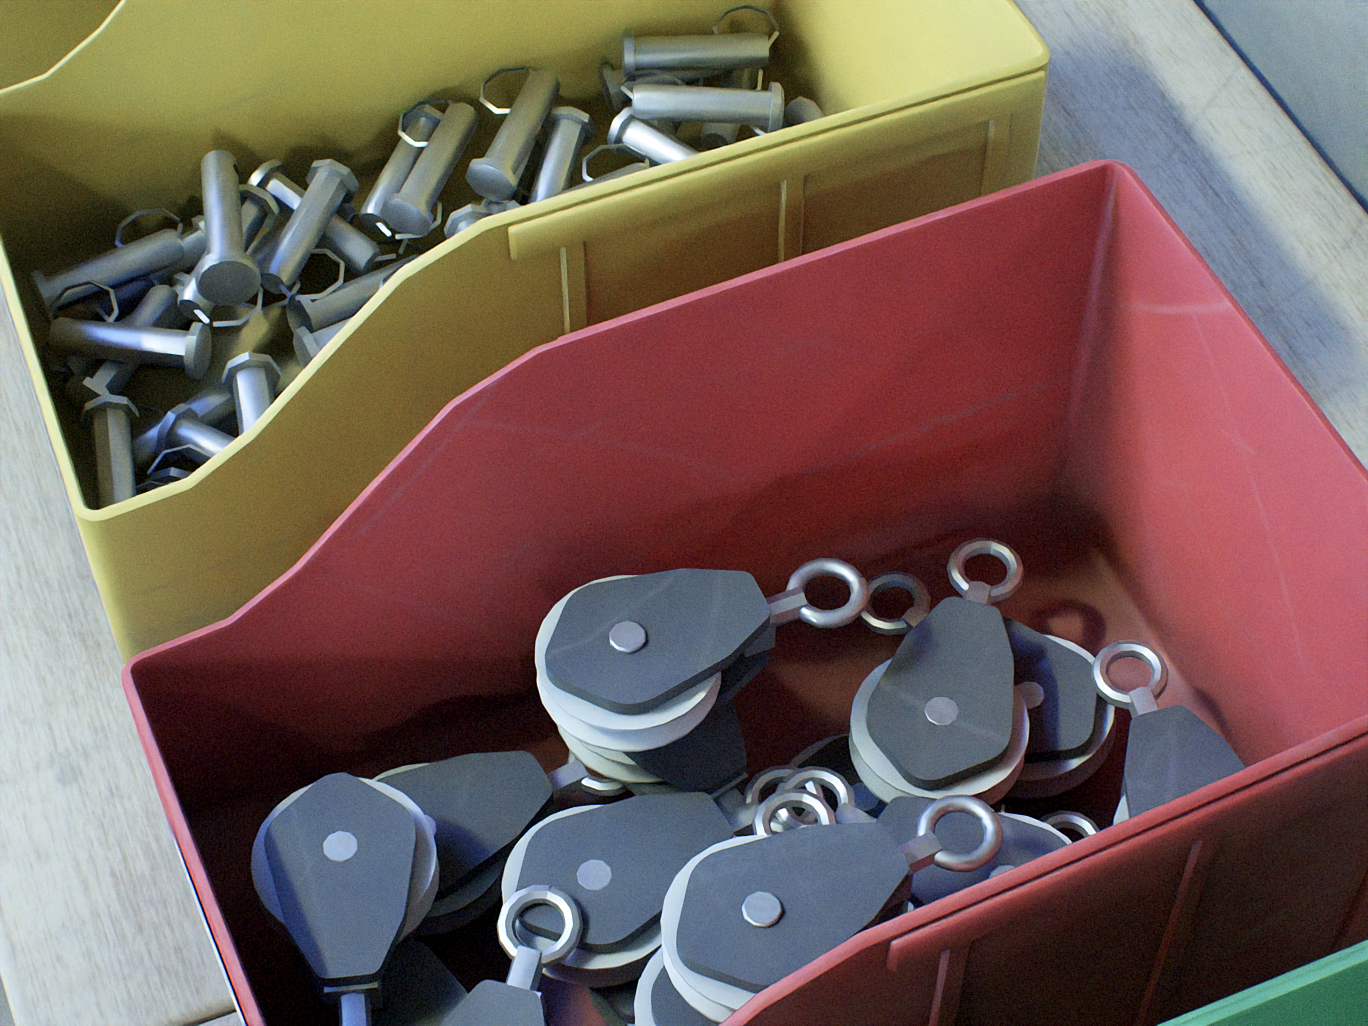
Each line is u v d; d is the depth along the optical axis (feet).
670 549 1.892
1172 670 1.962
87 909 1.844
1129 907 1.517
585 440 1.750
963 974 1.471
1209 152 2.345
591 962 1.692
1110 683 1.856
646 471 1.806
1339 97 2.409
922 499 1.990
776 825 1.768
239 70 2.167
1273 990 1.367
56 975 1.809
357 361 1.784
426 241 2.258
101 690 1.967
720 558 1.929
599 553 1.856
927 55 2.062
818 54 2.310
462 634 1.858
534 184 2.230
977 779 1.780
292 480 1.852
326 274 2.234
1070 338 1.913
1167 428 1.841
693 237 1.831
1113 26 2.457
